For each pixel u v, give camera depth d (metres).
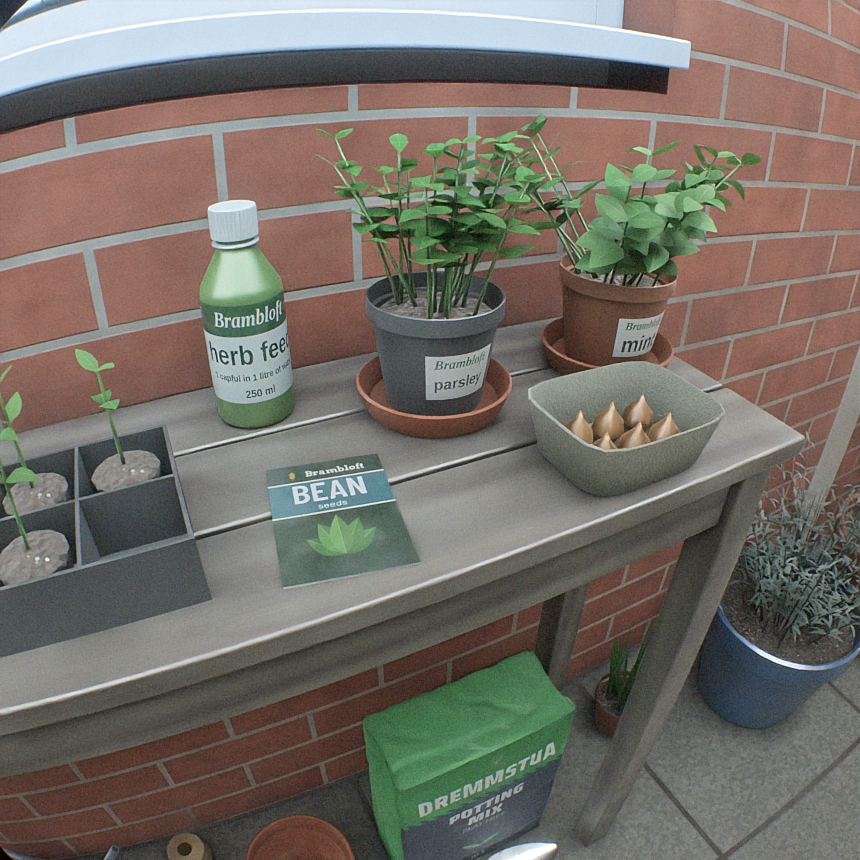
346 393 0.535
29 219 0.410
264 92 0.448
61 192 0.413
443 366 0.457
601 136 0.607
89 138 0.403
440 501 0.418
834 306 0.977
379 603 0.346
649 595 1.148
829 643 0.965
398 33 0.442
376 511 0.405
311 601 0.342
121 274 0.467
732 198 0.737
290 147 0.481
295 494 0.418
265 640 0.320
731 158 0.529
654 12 0.587
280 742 0.863
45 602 0.289
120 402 0.519
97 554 0.351
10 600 0.278
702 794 0.955
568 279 0.531
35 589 0.282
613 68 0.670
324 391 0.537
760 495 0.514
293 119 0.470
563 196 0.563
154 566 0.311
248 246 0.427
